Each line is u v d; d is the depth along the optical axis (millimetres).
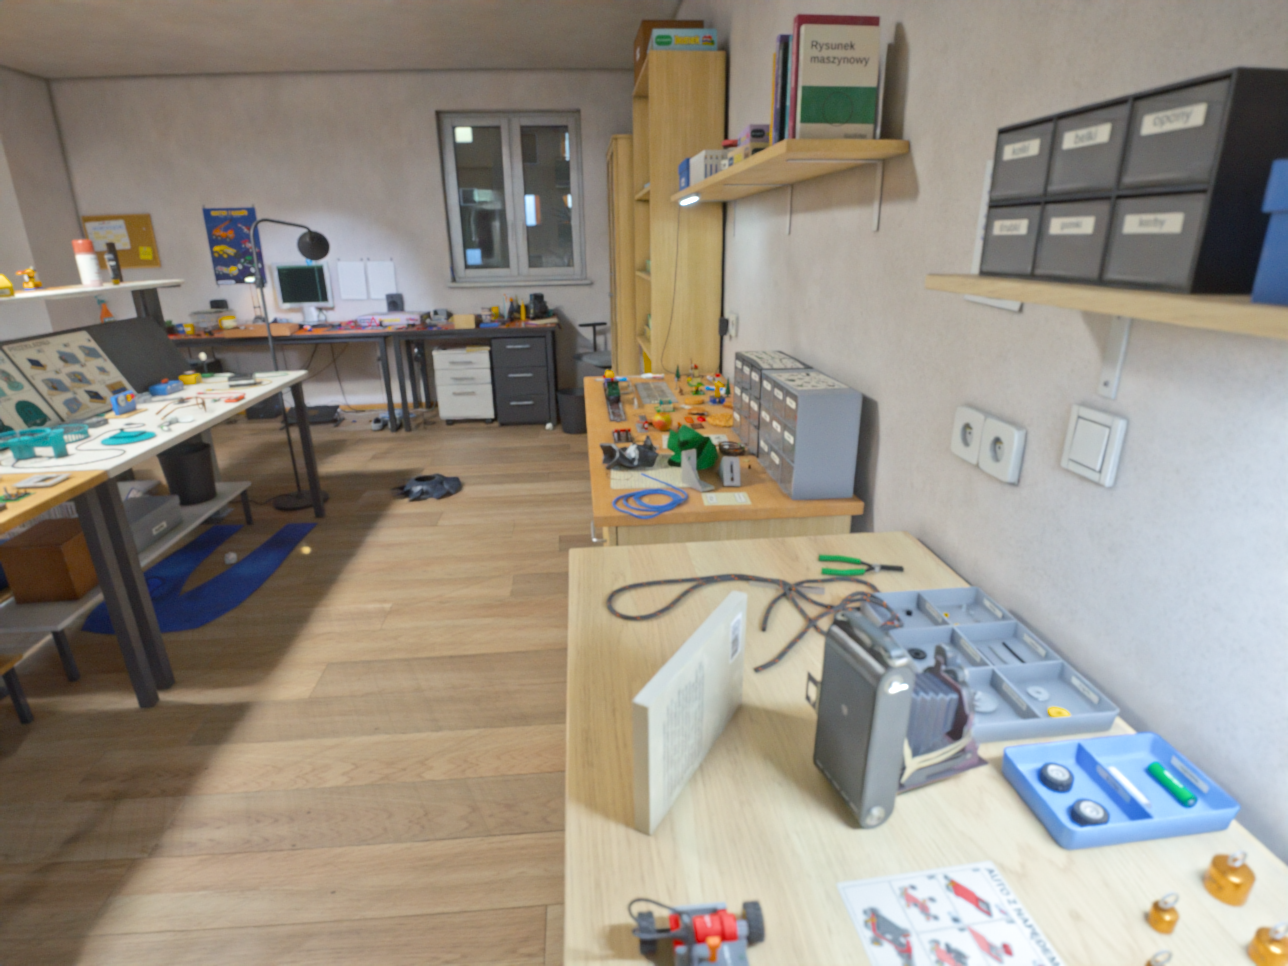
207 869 1466
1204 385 674
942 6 1113
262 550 3042
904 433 1336
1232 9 615
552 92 5061
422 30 4020
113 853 1502
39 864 1470
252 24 3791
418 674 2153
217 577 2795
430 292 5464
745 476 1673
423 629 2408
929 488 1247
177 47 4150
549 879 1445
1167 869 585
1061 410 887
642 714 592
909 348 1298
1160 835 611
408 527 3287
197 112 4881
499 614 2500
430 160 5141
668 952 529
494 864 1482
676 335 2942
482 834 1559
